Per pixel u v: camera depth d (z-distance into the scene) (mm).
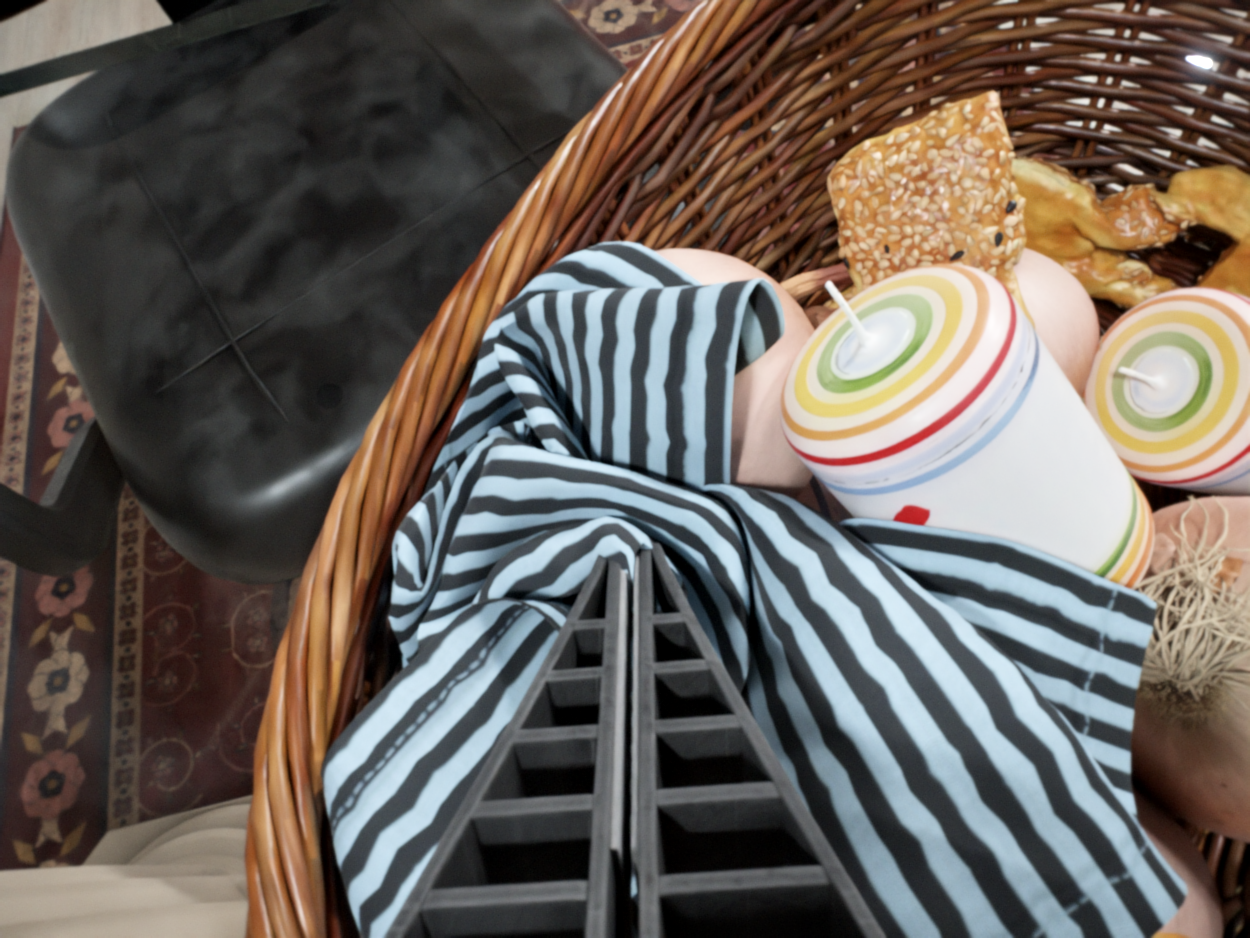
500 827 117
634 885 166
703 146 256
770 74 264
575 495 181
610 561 172
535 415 189
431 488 206
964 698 143
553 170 222
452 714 174
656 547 176
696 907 104
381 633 200
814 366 184
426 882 107
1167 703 184
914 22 277
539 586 184
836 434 167
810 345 191
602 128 226
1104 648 176
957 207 208
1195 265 310
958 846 135
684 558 187
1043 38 289
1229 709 176
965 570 173
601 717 131
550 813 116
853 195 218
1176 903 136
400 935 101
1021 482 166
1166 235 272
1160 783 193
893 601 156
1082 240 286
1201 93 282
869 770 143
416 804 168
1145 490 283
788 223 300
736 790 116
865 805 141
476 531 186
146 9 1705
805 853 109
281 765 171
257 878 163
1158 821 189
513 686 181
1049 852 134
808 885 102
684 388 179
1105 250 290
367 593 196
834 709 150
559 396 213
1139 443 229
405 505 203
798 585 164
